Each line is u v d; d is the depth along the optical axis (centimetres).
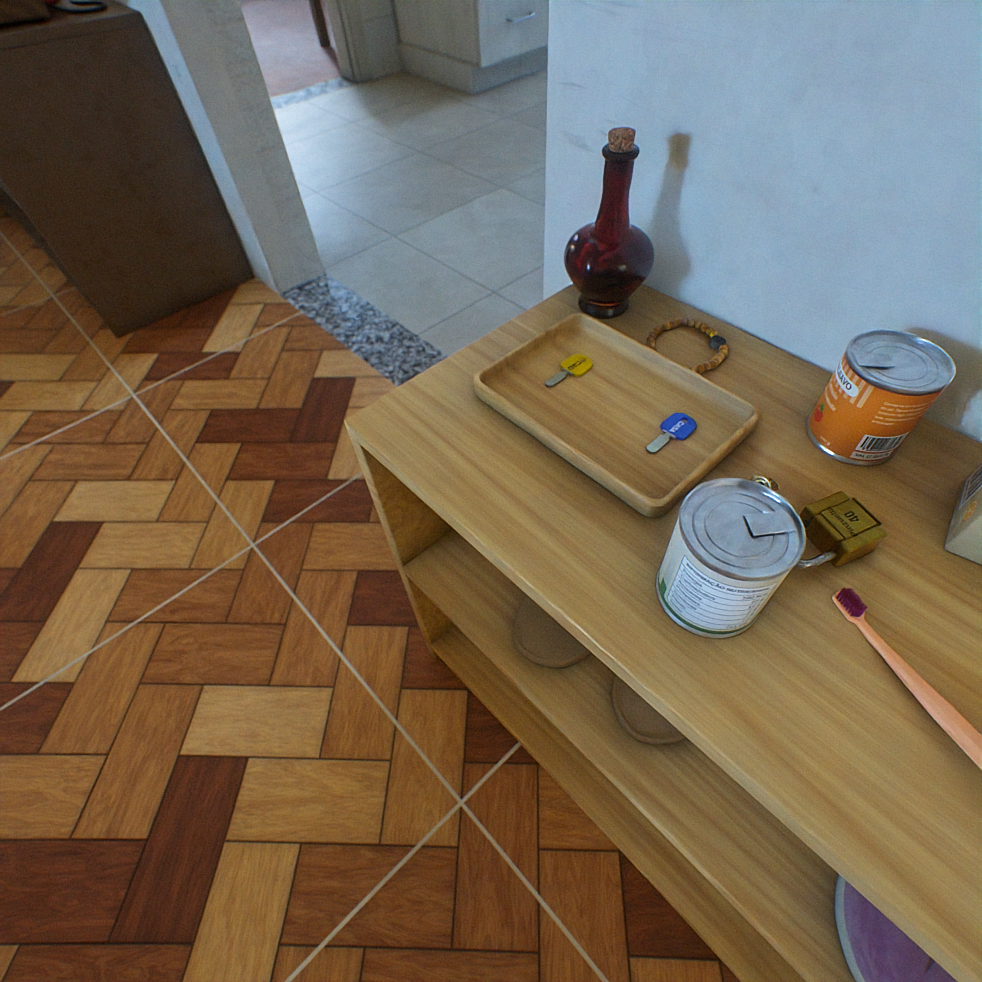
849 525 36.5
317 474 110.7
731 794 48.6
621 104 49.5
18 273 162.1
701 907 61.4
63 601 95.0
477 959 64.0
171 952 65.6
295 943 65.6
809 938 42.5
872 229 40.9
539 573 37.6
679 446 43.5
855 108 37.7
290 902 68.0
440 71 248.1
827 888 44.3
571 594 36.6
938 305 40.6
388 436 46.0
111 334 142.5
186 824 73.6
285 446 115.7
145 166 125.5
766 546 29.9
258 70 119.8
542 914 66.3
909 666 32.0
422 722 80.7
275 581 96.0
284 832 72.6
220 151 123.7
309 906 67.7
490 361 51.4
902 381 37.4
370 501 106.0
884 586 36.0
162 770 77.8
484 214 174.6
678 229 52.3
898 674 32.0
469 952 64.4
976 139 34.5
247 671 86.2
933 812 28.2
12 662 88.6
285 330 140.7
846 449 41.6
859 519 36.8
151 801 75.5
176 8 106.2
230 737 80.2
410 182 190.8
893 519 39.2
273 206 137.3
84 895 69.4
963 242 37.6
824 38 37.0
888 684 32.2
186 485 110.2
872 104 37.0
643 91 47.4
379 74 259.6
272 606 93.1
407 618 90.9
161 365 133.9
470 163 198.5
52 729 81.9
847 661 33.1
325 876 69.5
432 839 71.5
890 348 39.6
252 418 121.3
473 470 43.4
